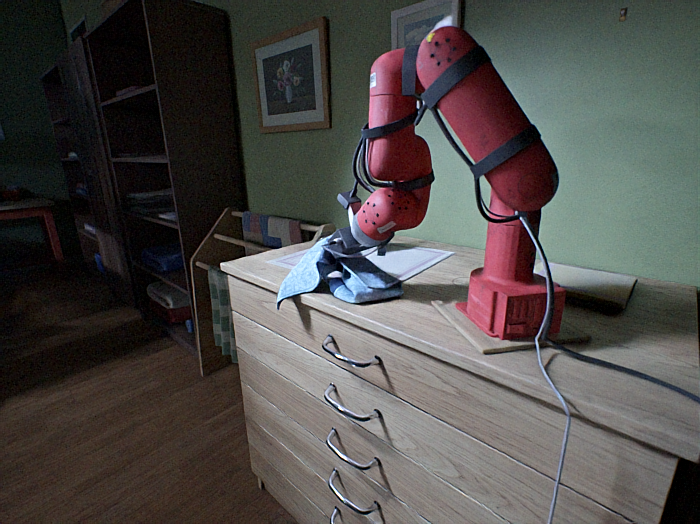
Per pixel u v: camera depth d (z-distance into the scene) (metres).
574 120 0.888
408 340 0.601
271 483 1.134
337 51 1.332
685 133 0.761
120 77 2.179
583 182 0.904
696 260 0.794
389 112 0.567
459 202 1.140
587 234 0.923
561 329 0.592
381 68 0.556
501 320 0.558
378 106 0.573
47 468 1.351
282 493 1.096
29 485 1.283
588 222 0.916
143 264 2.328
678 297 0.733
